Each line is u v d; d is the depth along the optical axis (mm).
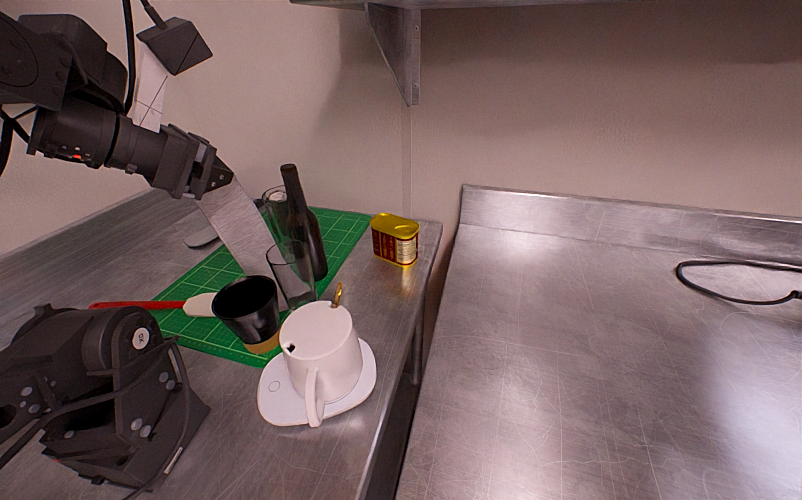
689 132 531
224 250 665
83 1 562
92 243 609
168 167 322
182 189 331
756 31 441
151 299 550
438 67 581
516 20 509
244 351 454
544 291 547
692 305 514
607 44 494
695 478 319
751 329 472
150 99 308
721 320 487
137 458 293
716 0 434
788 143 503
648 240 635
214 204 416
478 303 527
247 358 444
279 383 395
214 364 440
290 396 380
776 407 376
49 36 252
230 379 420
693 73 486
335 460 339
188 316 512
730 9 435
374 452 352
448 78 587
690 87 496
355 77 635
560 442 349
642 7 459
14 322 512
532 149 620
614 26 480
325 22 591
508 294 543
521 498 309
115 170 650
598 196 637
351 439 356
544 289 551
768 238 570
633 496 308
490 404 386
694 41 464
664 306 513
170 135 314
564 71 531
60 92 245
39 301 545
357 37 590
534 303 524
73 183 586
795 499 304
